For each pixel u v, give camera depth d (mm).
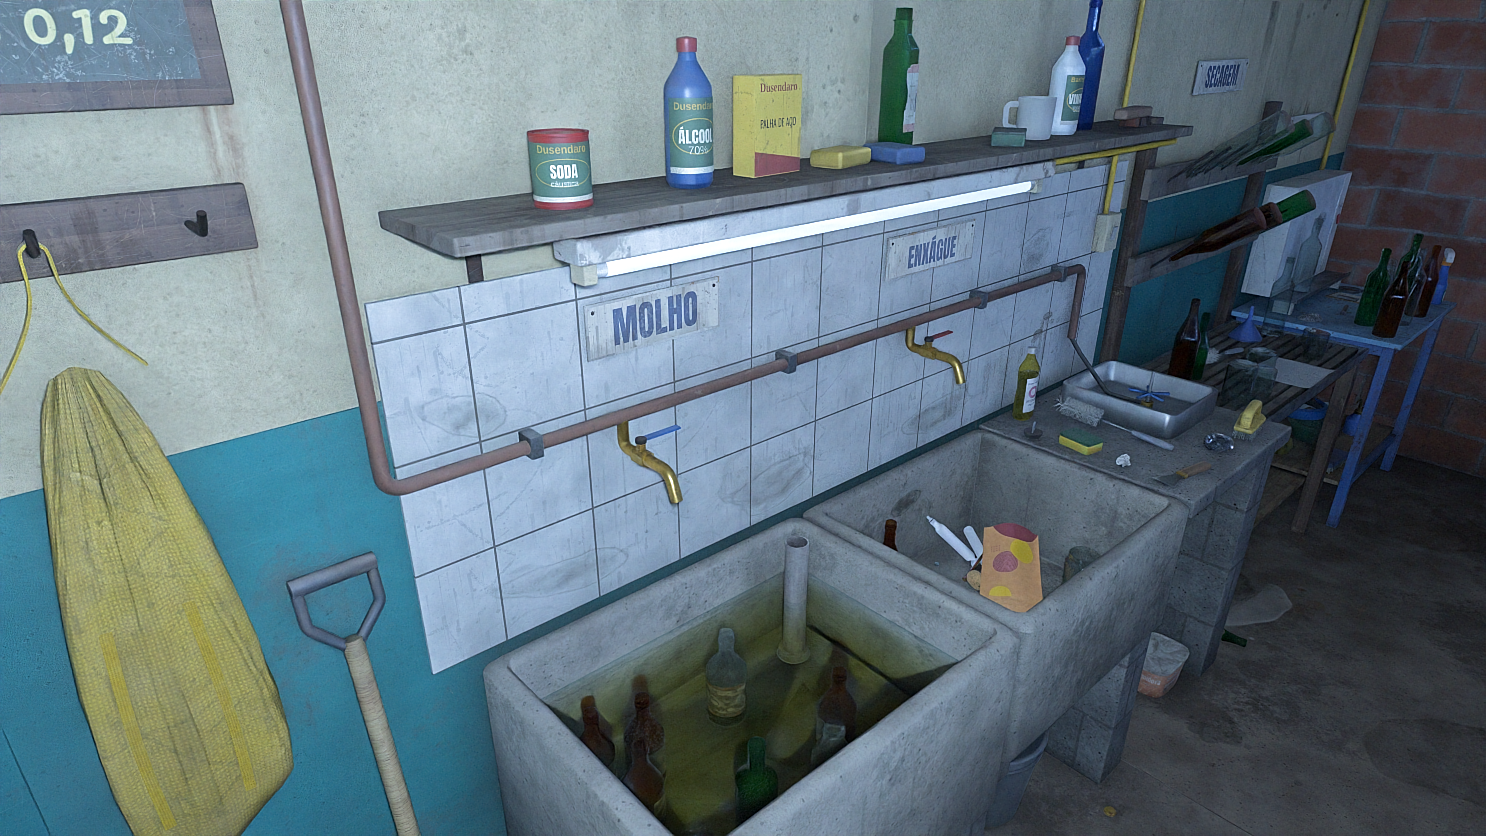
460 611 1481
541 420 1472
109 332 1032
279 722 1247
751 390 1798
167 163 1019
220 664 1167
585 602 1669
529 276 1372
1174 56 2604
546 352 1437
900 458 2275
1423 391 4012
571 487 1560
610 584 1699
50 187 955
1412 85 3741
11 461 1007
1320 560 3322
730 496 1857
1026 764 2083
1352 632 2921
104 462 1002
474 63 1222
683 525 1787
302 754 1375
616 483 1628
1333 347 3222
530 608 1583
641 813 1223
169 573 1095
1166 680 2597
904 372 2150
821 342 1901
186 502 1076
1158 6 2449
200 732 1168
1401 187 3866
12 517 1024
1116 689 2200
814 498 2076
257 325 1138
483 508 1448
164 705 1130
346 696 1395
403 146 1192
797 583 1835
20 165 932
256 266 1116
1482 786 2322
